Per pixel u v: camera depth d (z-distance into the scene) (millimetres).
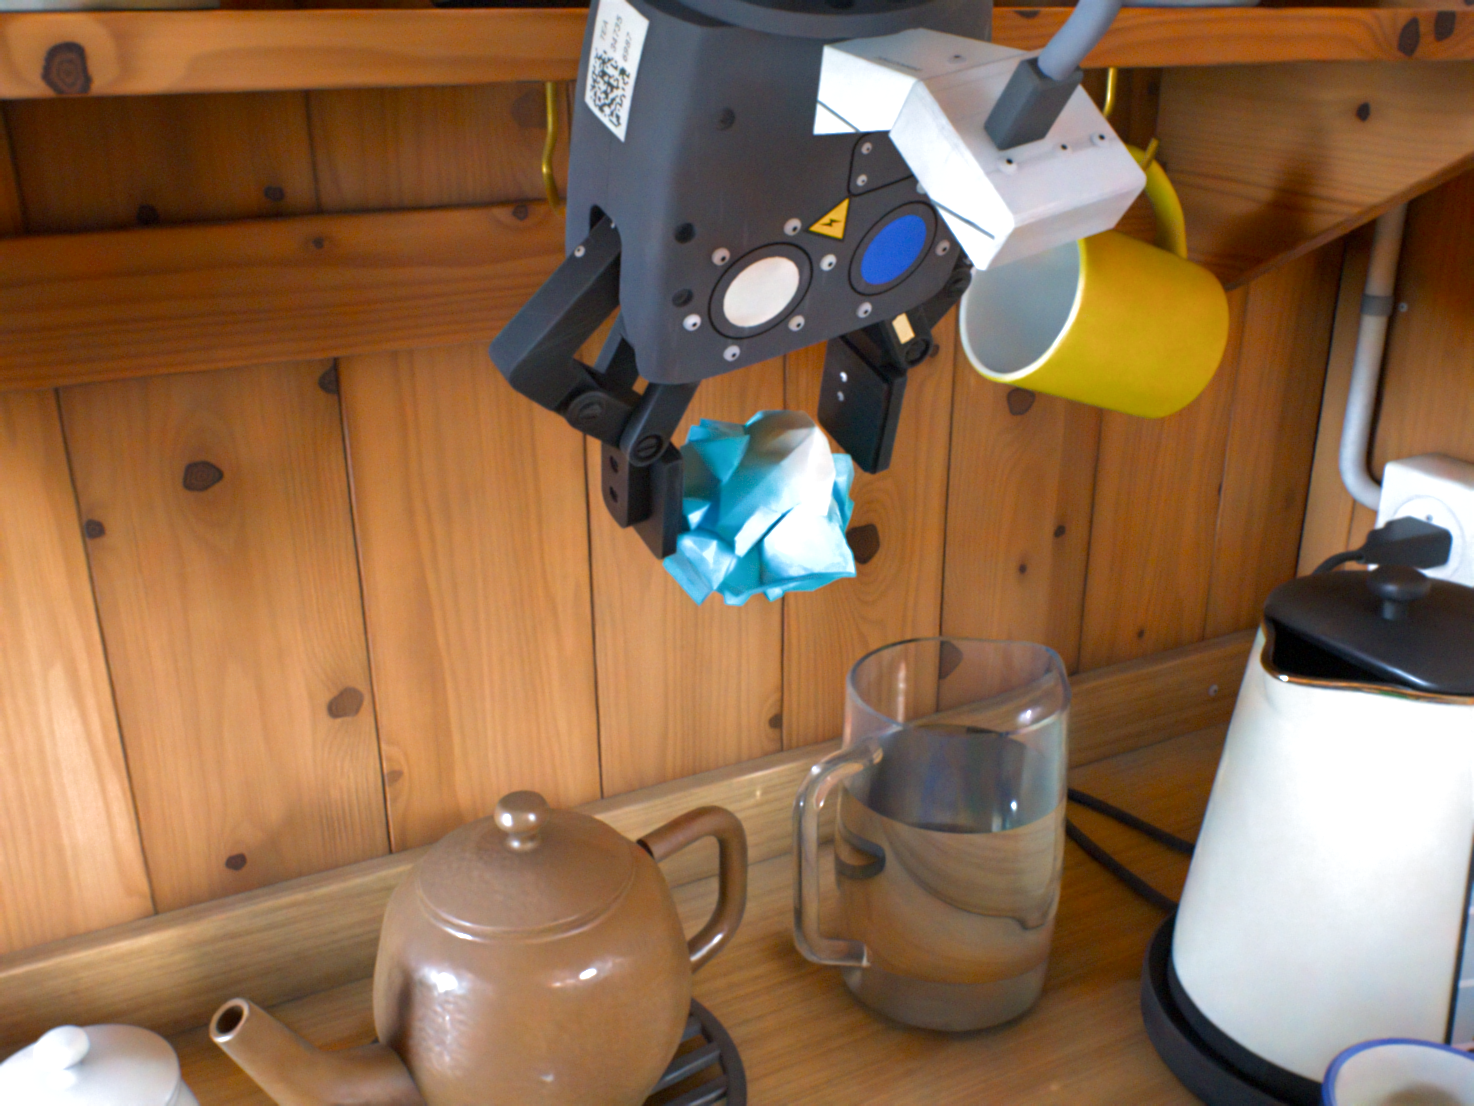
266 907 664
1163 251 617
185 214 564
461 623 680
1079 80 246
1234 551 924
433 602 670
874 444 420
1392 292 844
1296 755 566
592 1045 526
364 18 372
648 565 719
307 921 676
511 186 621
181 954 651
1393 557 785
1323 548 935
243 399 599
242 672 638
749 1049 655
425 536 657
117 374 559
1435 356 833
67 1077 527
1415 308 840
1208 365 618
